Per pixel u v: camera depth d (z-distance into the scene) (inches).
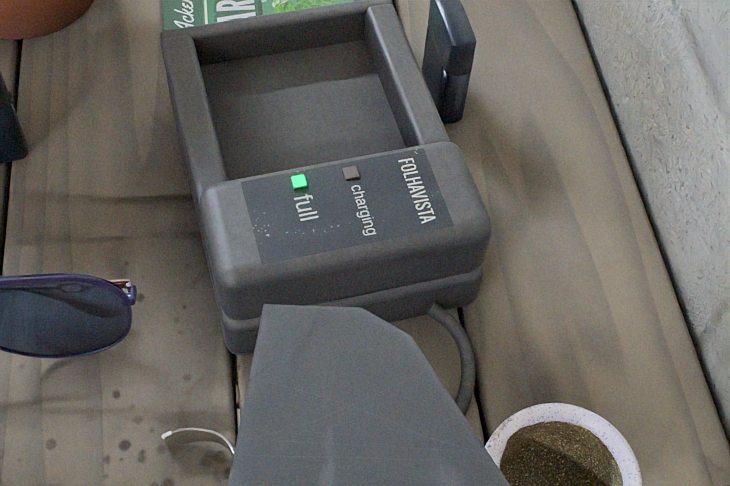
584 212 18.38
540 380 16.39
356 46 18.88
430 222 15.06
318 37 18.61
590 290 17.42
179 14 20.70
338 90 18.22
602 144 19.34
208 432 15.15
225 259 14.58
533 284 17.44
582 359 16.64
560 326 16.99
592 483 14.57
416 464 3.22
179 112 16.76
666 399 16.30
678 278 17.86
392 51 17.75
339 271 14.86
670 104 17.59
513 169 18.88
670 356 16.75
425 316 16.98
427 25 19.06
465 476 3.18
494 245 17.87
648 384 16.44
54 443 15.39
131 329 16.58
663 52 17.71
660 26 17.74
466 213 15.20
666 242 18.26
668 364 16.66
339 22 18.44
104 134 18.91
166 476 15.18
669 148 17.79
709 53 15.97
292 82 18.28
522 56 20.59
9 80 19.59
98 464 15.24
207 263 16.85
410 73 17.46
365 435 3.34
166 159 18.64
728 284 15.98
